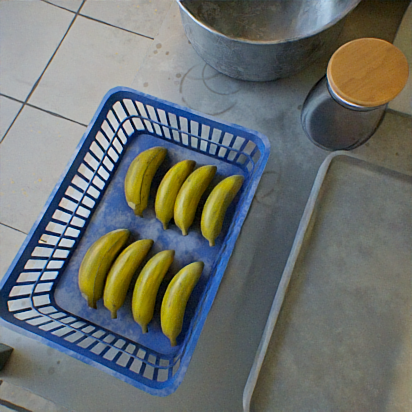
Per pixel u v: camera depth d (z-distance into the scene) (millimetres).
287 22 628
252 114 585
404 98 563
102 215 546
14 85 889
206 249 521
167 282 511
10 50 919
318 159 555
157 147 547
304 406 431
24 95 880
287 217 531
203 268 482
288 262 478
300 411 430
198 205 542
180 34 639
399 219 489
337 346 448
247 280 508
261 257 516
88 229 541
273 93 594
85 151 484
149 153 531
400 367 438
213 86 604
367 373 438
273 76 554
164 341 488
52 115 860
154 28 917
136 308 477
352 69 438
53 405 679
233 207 538
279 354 448
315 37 491
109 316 502
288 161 557
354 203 499
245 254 519
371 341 447
